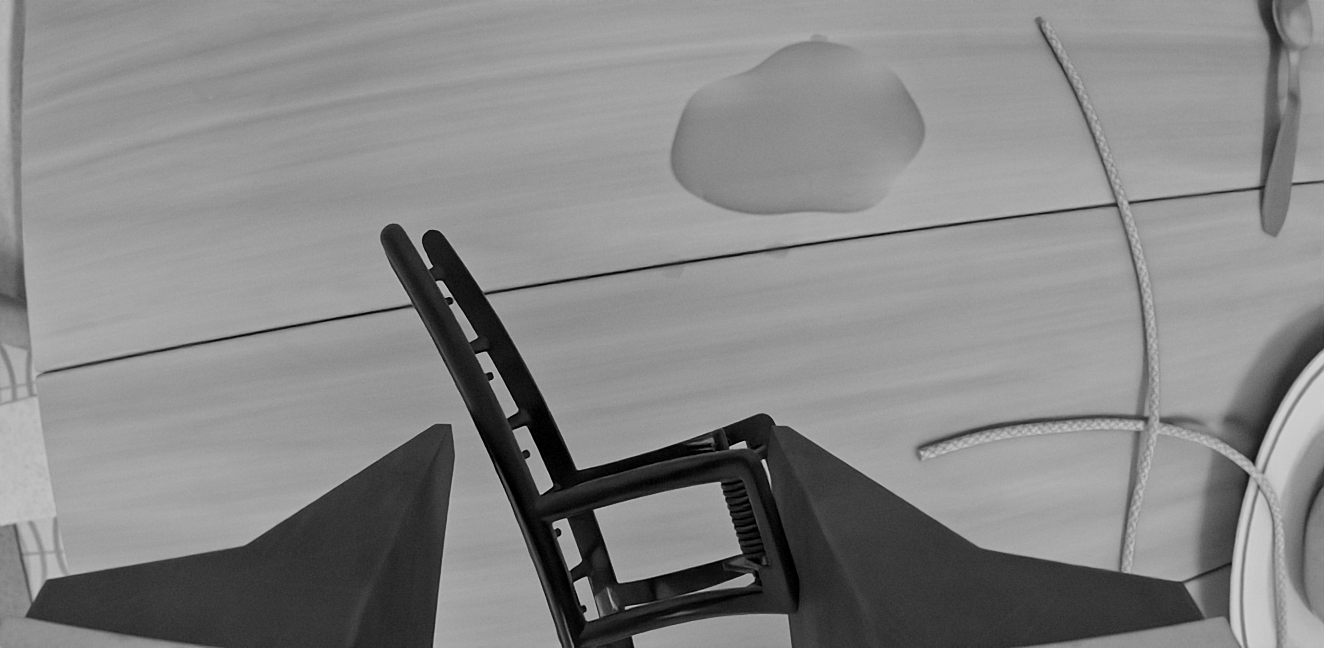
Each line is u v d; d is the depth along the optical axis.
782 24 0.313
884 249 0.314
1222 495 0.328
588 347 0.302
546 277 0.301
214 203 0.289
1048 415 0.319
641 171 0.305
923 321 0.315
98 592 0.076
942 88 0.319
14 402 0.651
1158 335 0.326
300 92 0.293
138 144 0.286
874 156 0.315
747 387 0.307
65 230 0.281
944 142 0.318
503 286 0.300
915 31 0.318
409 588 0.099
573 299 0.302
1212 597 0.327
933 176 0.317
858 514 0.104
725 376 0.306
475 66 0.300
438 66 0.299
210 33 0.290
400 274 0.125
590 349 0.302
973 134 0.319
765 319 0.308
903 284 0.314
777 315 0.309
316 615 0.078
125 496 0.282
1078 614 0.081
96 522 0.280
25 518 0.648
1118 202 0.323
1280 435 0.314
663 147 0.306
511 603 0.296
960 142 0.319
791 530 0.117
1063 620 0.080
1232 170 0.333
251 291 0.290
